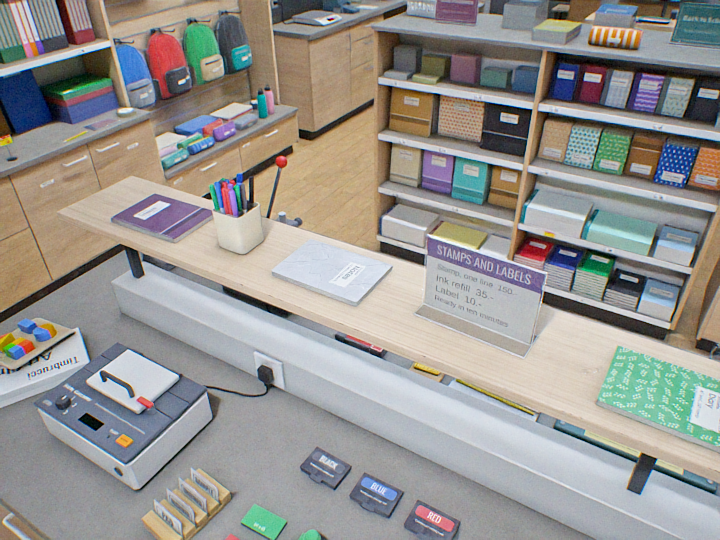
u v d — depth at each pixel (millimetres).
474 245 3167
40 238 2998
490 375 934
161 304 1503
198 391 1250
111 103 3370
